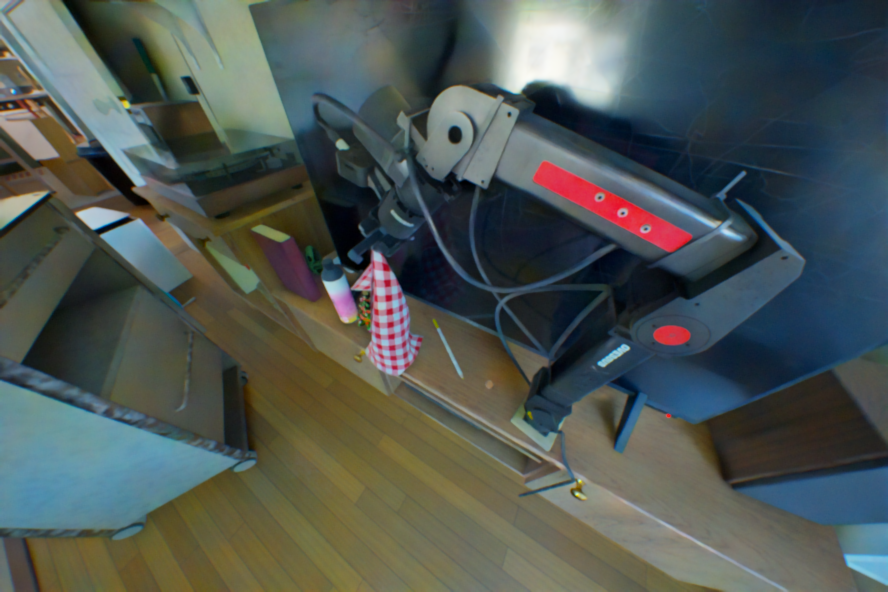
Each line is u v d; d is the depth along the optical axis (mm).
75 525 560
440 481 827
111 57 1193
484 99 165
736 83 189
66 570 642
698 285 173
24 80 3376
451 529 737
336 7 309
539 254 385
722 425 451
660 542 465
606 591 639
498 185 350
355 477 833
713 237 155
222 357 959
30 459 416
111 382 470
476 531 734
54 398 382
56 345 517
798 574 328
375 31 304
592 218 184
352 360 828
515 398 529
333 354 930
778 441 355
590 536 723
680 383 395
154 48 954
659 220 165
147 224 2151
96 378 463
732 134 207
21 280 369
